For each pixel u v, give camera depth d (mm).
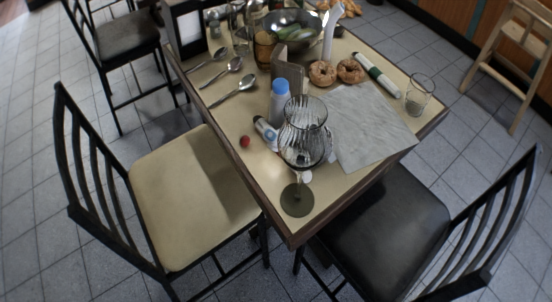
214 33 932
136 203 930
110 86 1960
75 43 2337
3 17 2913
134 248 686
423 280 1226
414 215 892
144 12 1657
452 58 2328
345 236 850
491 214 1428
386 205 913
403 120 748
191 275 1218
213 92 787
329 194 608
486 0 2028
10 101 1866
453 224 908
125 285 1163
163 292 1163
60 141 562
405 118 752
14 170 1476
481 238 1344
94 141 798
